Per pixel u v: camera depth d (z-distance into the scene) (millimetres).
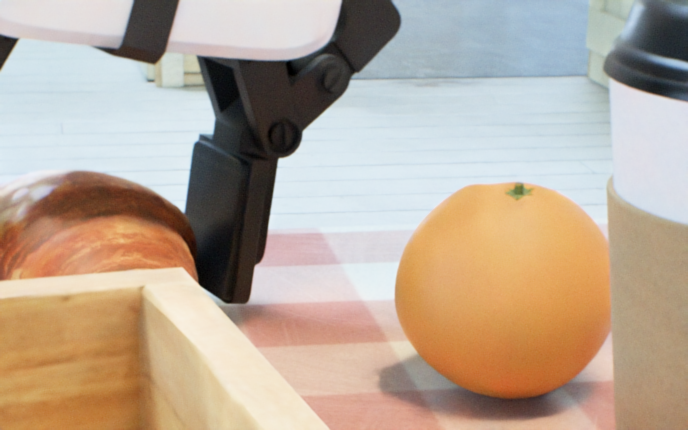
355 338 424
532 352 364
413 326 375
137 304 295
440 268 365
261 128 417
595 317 368
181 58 4617
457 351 368
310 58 428
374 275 476
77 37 370
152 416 298
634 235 269
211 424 257
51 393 295
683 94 250
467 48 5339
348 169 3760
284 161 3822
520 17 6005
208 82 431
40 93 4534
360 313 444
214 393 253
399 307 379
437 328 368
